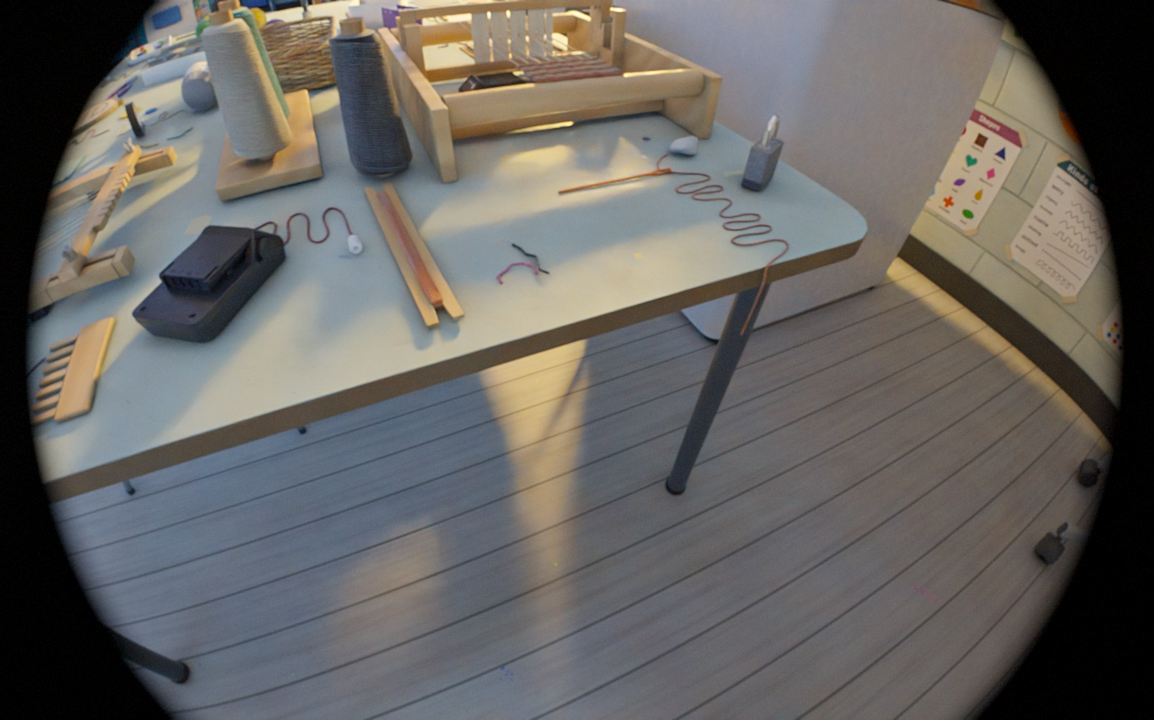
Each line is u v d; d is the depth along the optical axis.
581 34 0.843
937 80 0.934
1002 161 1.234
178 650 0.736
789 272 0.466
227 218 0.482
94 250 0.445
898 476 1.042
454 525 0.946
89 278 0.376
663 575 0.890
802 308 1.377
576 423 1.126
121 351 0.345
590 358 1.273
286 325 0.370
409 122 0.664
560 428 1.115
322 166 0.566
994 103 1.194
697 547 0.929
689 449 0.877
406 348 0.356
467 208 0.498
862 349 1.327
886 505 0.992
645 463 1.057
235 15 0.479
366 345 0.357
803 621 0.829
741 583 0.880
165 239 0.455
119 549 0.851
